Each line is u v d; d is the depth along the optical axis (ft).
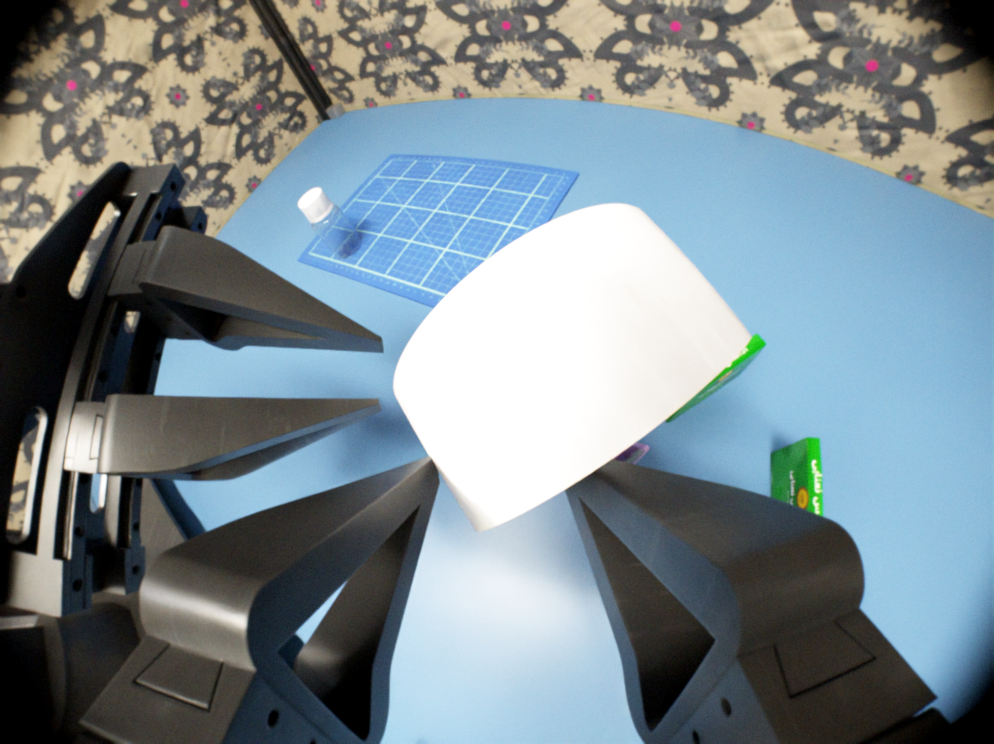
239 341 0.356
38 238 0.903
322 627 0.189
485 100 1.633
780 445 0.699
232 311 0.283
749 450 0.717
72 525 0.176
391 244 1.245
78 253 0.226
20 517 0.993
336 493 0.215
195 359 1.327
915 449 0.578
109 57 0.855
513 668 0.640
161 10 0.927
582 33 1.126
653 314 0.226
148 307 0.266
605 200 1.121
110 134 1.024
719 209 1.010
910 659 0.400
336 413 0.299
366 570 0.231
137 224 0.264
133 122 1.094
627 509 0.183
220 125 1.516
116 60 0.887
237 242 1.652
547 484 0.225
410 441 0.923
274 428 0.264
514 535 0.771
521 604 0.701
